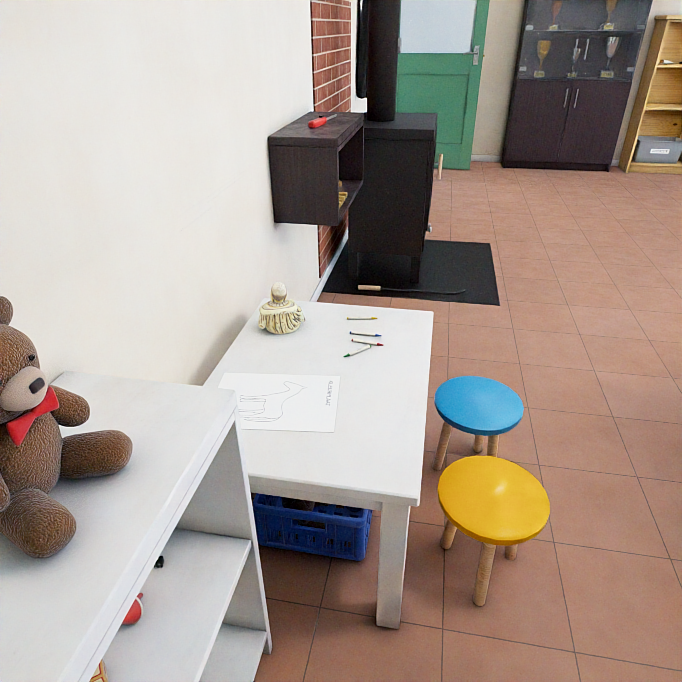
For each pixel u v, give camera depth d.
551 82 4.716
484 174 4.980
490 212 3.972
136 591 0.564
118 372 1.013
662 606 1.280
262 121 1.681
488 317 2.548
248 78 1.531
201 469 0.707
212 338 1.444
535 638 1.215
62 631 0.486
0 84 0.687
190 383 1.332
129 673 0.772
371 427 1.136
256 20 1.552
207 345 1.415
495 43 4.895
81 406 0.630
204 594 0.879
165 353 1.189
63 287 0.840
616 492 1.592
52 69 0.774
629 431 1.830
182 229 1.216
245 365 1.345
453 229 3.646
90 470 0.627
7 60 0.694
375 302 2.691
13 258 0.734
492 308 2.628
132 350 1.054
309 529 1.351
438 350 2.291
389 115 2.648
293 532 1.378
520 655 1.182
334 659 1.177
